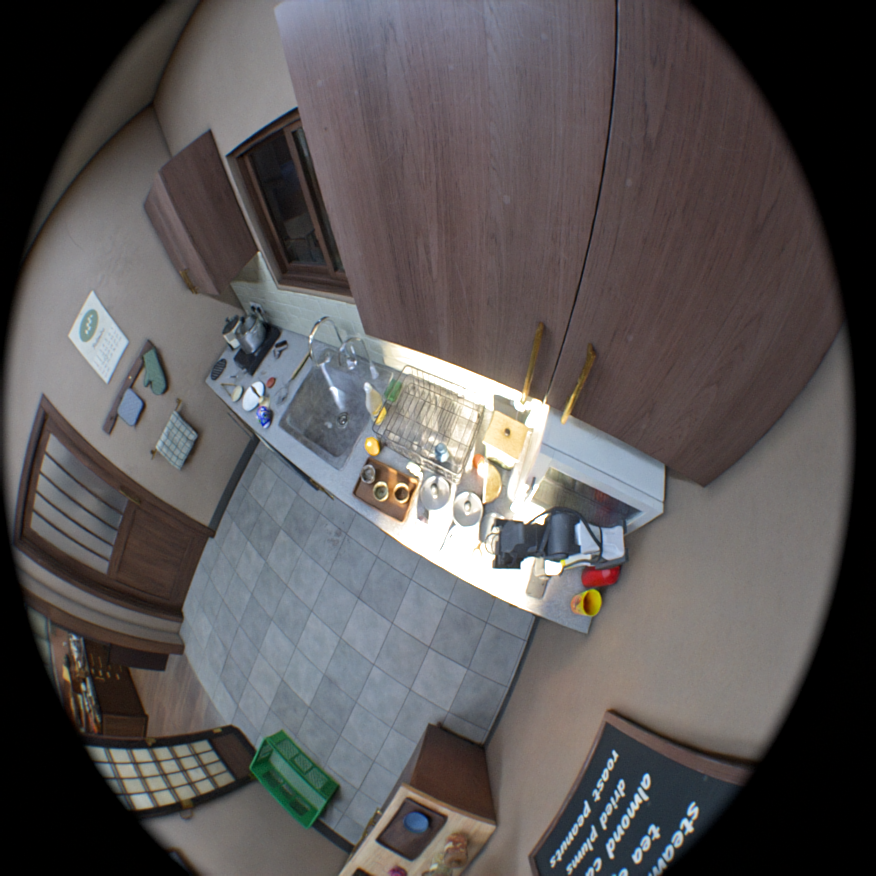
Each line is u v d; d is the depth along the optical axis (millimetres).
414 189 348
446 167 301
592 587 807
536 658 1173
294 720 1316
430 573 1775
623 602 627
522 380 538
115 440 954
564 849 172
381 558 1857
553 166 234
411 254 448
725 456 306
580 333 385
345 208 425
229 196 885
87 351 616
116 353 862
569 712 605
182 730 1043
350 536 1951
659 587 471
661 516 577
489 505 1050
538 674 1039
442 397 1298
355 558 1874
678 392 322
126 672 1077
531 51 139
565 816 263
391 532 1052
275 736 1146
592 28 83
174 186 583
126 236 686
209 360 1688
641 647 437
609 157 185
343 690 1443
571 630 927
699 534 375
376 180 359
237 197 923
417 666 1499
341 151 333
